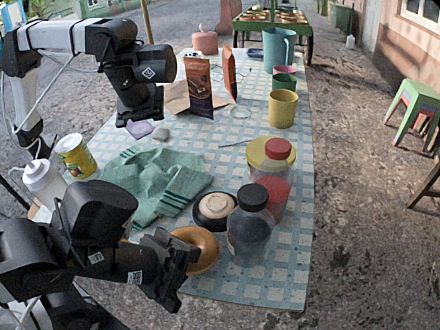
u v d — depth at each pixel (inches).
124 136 26.30
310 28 73.49
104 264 9.02
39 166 14.01
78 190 7.84
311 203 18.67
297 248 16.12
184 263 10.45
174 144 24.64
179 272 10.31
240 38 105.24
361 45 132.01
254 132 25.19
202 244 15.33
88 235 8.17
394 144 61.84
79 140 20.16
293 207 18.57
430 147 59.21
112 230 8.48
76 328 8.99
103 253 9.17
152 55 13.30
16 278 5.56
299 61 39.31
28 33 11.51
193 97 25.51
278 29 32.43
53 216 8.25
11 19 183.96
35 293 6.18
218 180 20.99
